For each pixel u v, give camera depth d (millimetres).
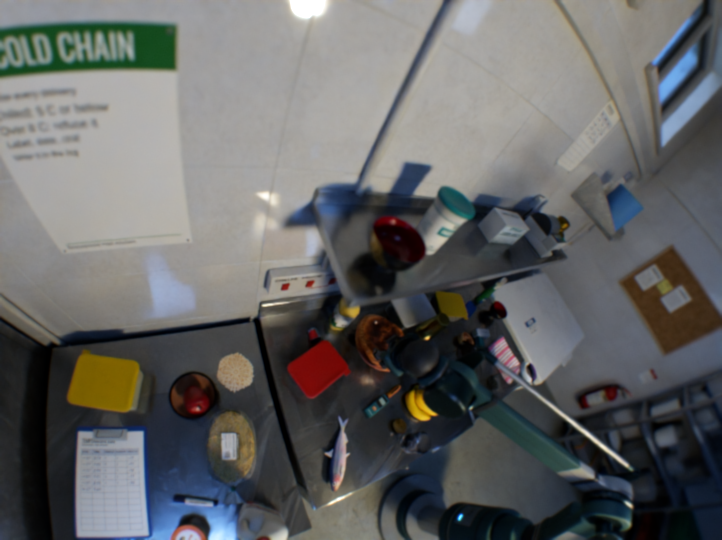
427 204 706
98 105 240
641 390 1529
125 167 330
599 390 1815
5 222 275
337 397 864
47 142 235
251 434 658
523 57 385
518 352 1318
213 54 262
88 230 381
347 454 734
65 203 318
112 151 299
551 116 553
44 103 198
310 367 812
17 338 455
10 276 355
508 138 587
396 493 1360
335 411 832
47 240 350
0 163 212
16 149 213
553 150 691
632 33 347
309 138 431
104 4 158
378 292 474
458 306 1226
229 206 494
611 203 910
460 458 1666
